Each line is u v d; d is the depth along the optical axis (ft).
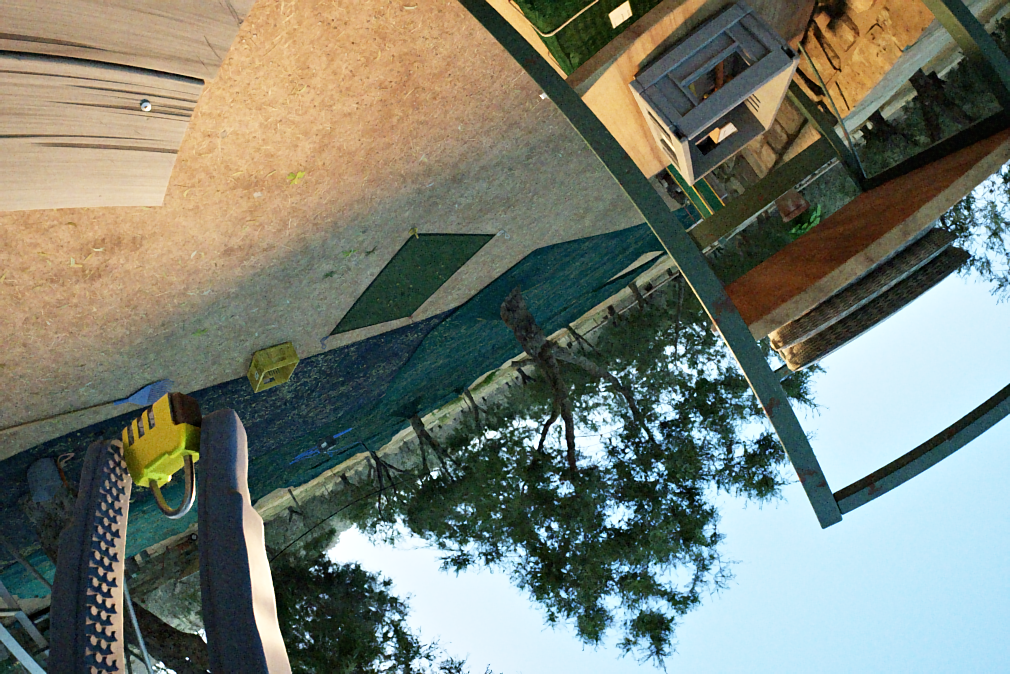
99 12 0.338
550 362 16.699
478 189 7.876
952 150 1.143
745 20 1.199
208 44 0.556
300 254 6.146
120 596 0.223
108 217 2.908
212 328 6.173
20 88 0.312
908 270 1.199
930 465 0.998
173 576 31.251
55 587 0.169
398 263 8.845
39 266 2.534
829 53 1.874
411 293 11.119
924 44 1.266
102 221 2.879
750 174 6.284
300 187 4.757
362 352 13.369
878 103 2.675
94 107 0.472
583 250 19.264
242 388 9.403
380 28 3.287
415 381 26.549
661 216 1.351
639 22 1.235
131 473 0.303
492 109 5.670
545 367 16.869
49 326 3.175
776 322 1.232
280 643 0.239
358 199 5.848
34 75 0.320
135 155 0.638
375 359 15.254
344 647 10.773
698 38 1.304
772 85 1.492
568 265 20.578
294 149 4.111
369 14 3.057
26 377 3.308
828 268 1.166
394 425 49.022
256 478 24.170
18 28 0.236
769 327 1.246
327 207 5.536
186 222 3.850
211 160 3.397
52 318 3.143
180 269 4.419
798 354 1.603
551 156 8.272
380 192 6.039
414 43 3.717
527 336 17.144
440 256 9.943
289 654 13.436
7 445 3.701
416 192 6.668
